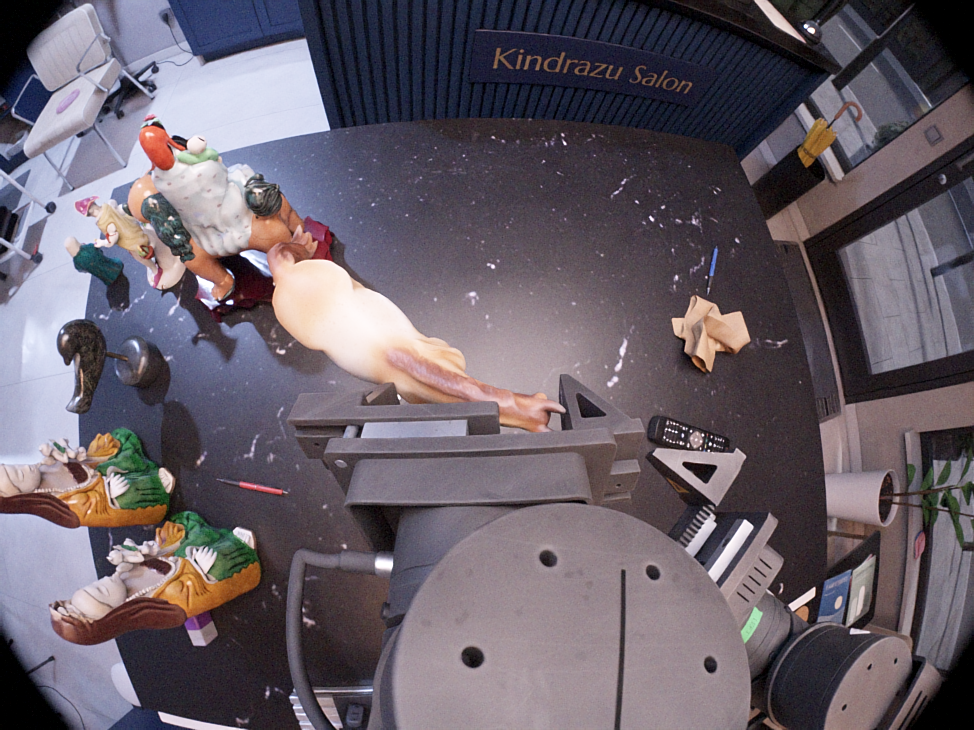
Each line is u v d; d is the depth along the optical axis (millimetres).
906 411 1204
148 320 580
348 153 705
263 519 551
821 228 1630
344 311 199
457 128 752
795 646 111
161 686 425
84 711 703
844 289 1567
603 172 779
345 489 144
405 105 849
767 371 742
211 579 396
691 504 203
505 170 743
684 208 795
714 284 763
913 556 1023
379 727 54
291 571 126
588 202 755
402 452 129
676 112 942
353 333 201
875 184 1198
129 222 449
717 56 705
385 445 132
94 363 406
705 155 853
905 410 1211
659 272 745
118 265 576
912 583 998
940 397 1000
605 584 51
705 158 850
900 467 1223
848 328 1575
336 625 531
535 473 123
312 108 1520
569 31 667
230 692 459
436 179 717
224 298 575
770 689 106
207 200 378
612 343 697
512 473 124
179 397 566
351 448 131
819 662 90
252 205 413
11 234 973
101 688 793
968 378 845
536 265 707
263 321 617
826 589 944
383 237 677
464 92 838
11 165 1136
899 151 992
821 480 714
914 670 65
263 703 467
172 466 539
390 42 646
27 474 245
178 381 571
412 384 197
